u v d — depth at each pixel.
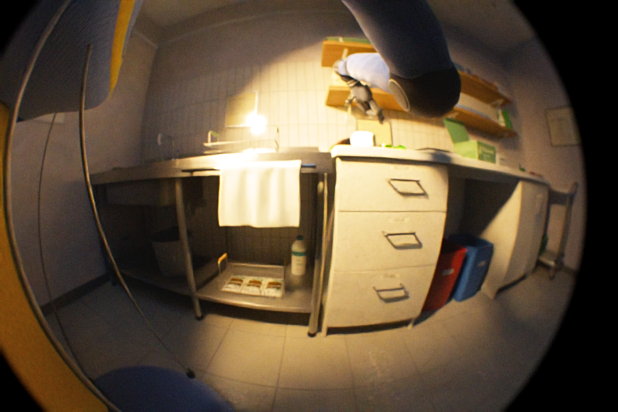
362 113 1.114
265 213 0.601
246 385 0.464
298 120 1.195
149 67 1.280
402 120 1.065
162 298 0.977
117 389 0.200
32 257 0.387
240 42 1.170
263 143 1.253
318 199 0.666
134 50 1.011
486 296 0.583
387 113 1.080
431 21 0.084
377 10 0.104
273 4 1.063
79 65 0.095
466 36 0.688
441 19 0.716
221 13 1.143
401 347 0.547
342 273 0.650
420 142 1.059
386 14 0.103
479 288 0.688
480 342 0.317
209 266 1.133
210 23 1.175
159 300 0.949
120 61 0.175
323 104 1.151
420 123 1.038
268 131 1.237
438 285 0.691
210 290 0.856
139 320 0.721
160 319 0.778
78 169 0.793
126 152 1.251
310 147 1.185
